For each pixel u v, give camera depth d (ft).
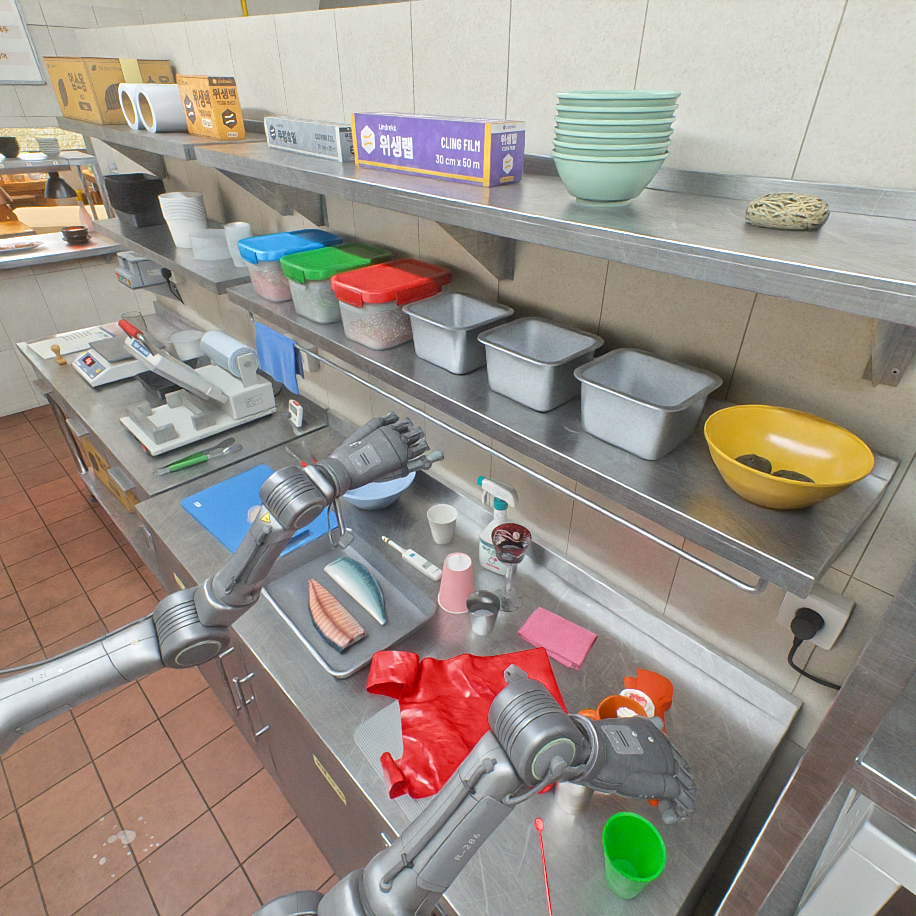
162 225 6.925
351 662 3.873
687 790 2.239
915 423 2.520
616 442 2.826
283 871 5.341
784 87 2.411
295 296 4.371
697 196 2.733
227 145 4.485
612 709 3.376
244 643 4.034
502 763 1.849
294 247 4.511
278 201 5.394
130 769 6.114
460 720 3.493
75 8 10.626
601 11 2.812
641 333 3.290
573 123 2.332
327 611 4.136
